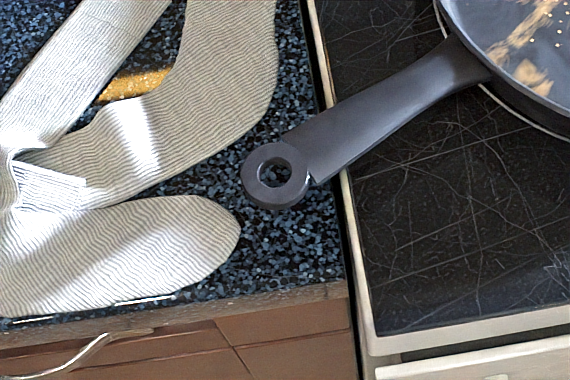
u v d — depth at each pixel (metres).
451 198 0.436
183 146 0.467
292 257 0.435
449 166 0.443
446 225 0.430
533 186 0.432
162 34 0.507
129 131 0.463
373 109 0.411
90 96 0.491
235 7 0.503
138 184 0.457
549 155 0.438
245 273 0.435
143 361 0.646
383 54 0.478
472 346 0.491
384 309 0.416
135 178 0.458
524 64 0.457
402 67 0.473
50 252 0.444
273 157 0.409
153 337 0.590
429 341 0.460
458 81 0.414
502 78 0.407
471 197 0.434
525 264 0.415
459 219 0.430
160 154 0.463
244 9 0.501
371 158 0.452
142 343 0.596
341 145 0.405
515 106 0.443
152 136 0.467
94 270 0.443
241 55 0.486
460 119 0.454
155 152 0.463
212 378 0.721
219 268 0.438
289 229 0.442
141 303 0.437
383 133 0.407
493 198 0.432
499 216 0.428
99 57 0.501
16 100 0.497
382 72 0.473
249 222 0.447
